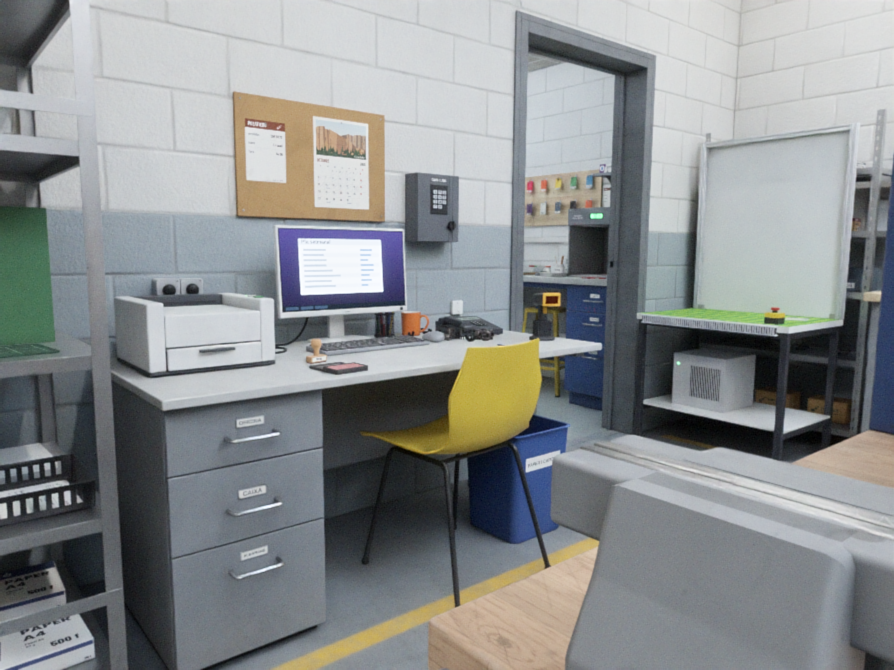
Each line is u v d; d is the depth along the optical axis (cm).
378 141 267.8
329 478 271.4
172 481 159.6
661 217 398.5
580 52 345.7
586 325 459.5
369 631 192.5
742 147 386.9
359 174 263.8
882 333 76.3
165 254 222.3
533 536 255.0
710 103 419.5
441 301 298.8
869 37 375.8
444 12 283.6
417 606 206.2
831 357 353.4
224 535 169.3
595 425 422.1
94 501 152.6
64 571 201.9
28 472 165.3
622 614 21.5
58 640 157.3
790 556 18.4
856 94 382.9
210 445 164.6
